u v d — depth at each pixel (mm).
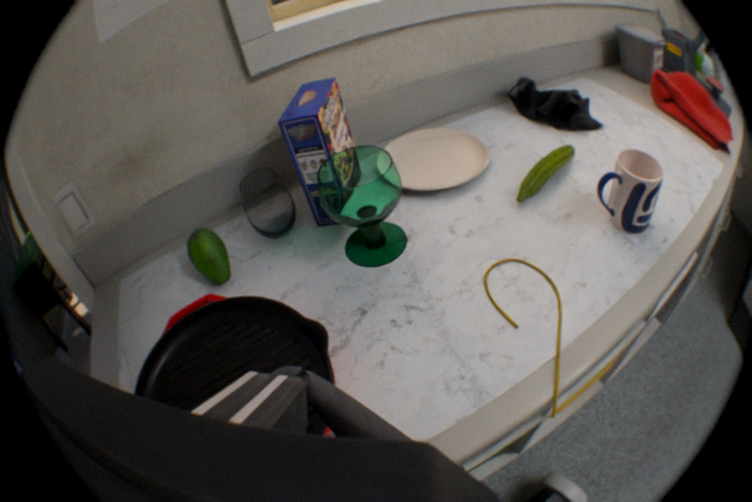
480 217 573
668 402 946
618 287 427
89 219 577
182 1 457
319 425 379
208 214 704
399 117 777
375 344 452
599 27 882
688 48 733
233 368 449
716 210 463
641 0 852
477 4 682
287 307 474
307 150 524
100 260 624
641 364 1115
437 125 803
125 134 544
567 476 915
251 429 53
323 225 625
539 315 431
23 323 1247
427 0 637
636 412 986
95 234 608
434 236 563
